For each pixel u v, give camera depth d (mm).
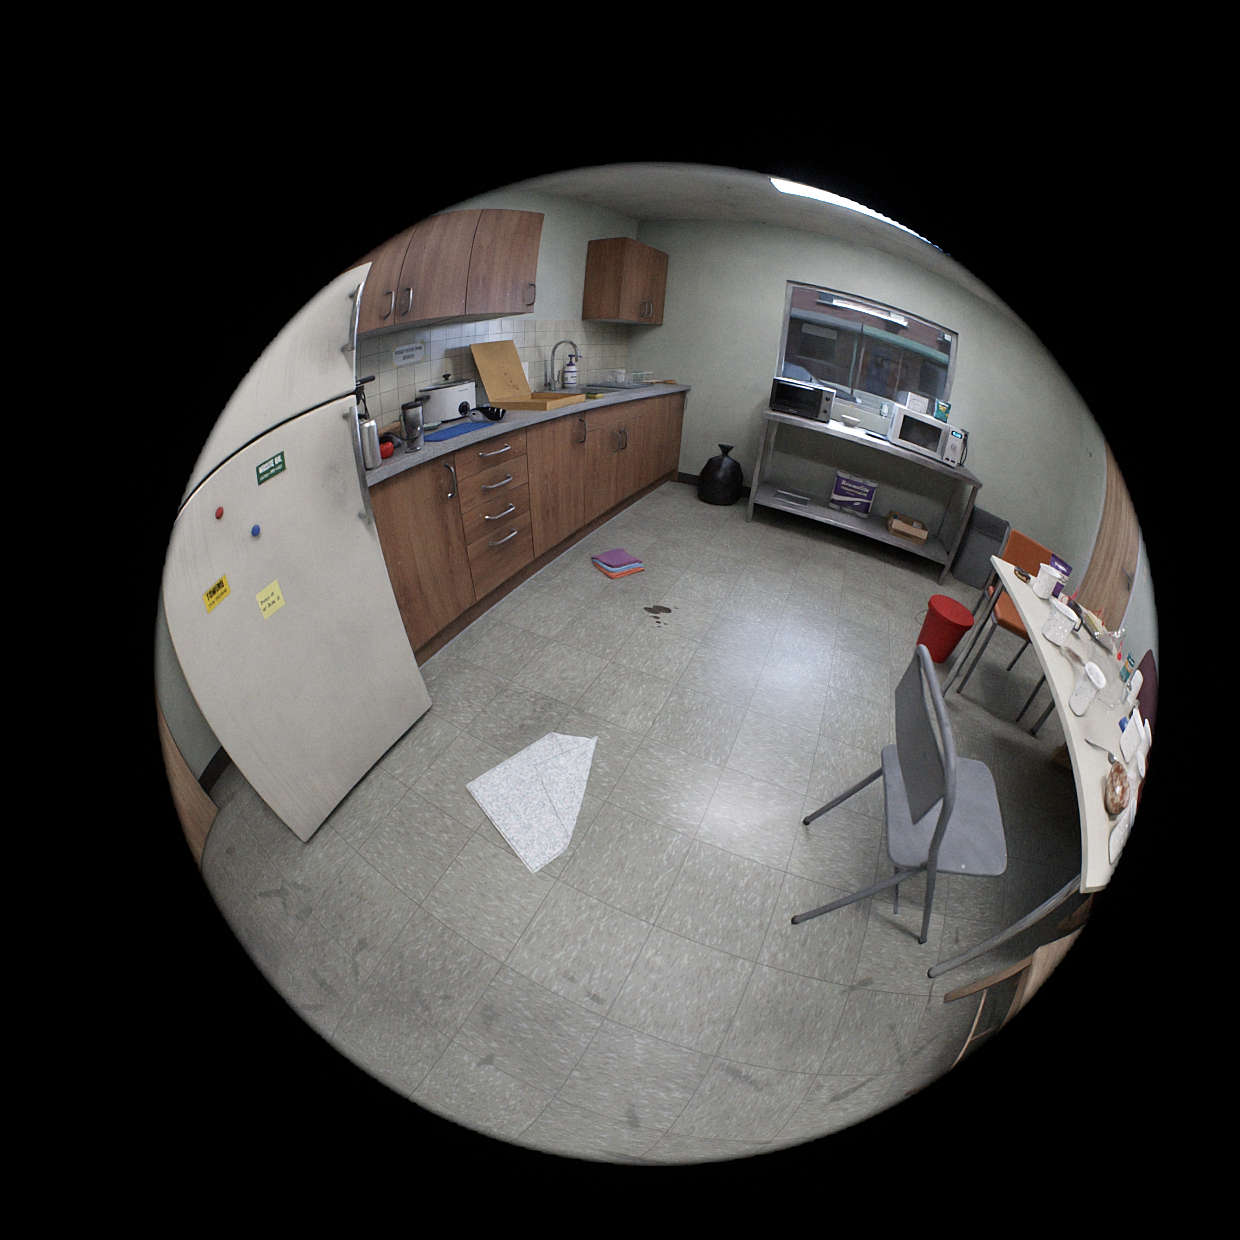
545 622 2029
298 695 928
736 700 1732
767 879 1174
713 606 2229
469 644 1872
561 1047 759
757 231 1979
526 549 2082
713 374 3007
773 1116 574
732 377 2966
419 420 1220
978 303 1496
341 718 1109
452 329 1562
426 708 1497
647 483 3163
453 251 977
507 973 902
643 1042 793
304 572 850
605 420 2288
